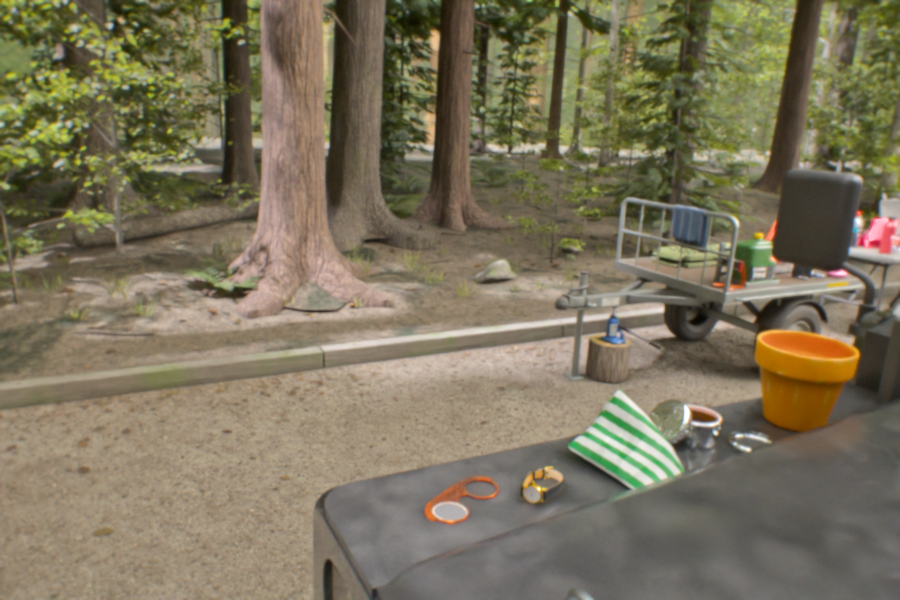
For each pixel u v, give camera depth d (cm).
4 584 219.1
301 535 251.5
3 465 289.5
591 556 64.7
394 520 77.8
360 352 425.0
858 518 69.6
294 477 291.2
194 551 239.7
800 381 102.2
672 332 502.6
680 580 61.1
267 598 218.3
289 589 222.8
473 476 87.7
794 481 76.7
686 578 61.3
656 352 475.1
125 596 216.3
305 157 539.1
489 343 468.5
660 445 90.9
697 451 97.9
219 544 244.2
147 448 310.0
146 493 274.1
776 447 84.6
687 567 62.8
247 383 388.7
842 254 136.1
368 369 418.6
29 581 220.5
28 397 345.5
